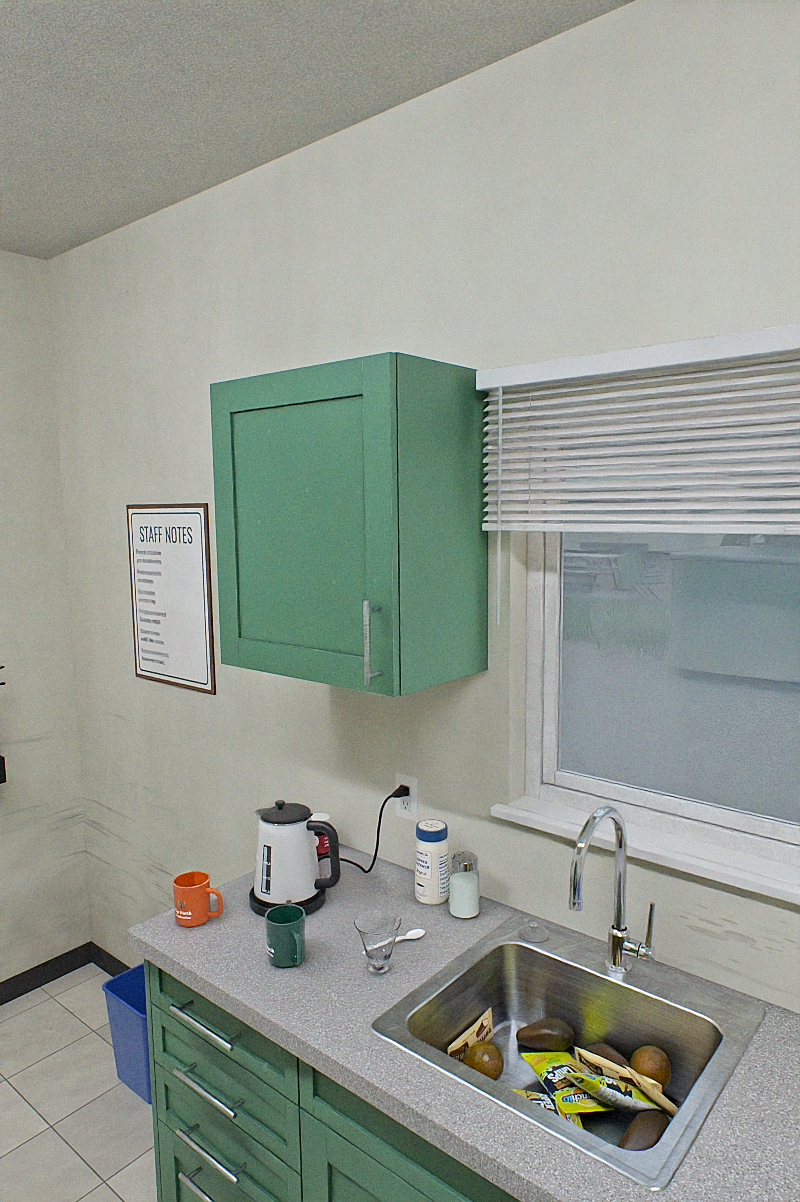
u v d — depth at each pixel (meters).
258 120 1.844
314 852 1.821
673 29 1.385
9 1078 2.544
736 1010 1.426
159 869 2.790
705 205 1.381
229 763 2.456
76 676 3.037
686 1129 1.155
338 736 2.125
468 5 1.430
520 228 1.617
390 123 1.802
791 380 1.385
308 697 2.186
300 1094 1.450
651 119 1.425
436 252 1.757
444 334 1.766
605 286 1.513
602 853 1.645
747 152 1.329
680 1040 1.440
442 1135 1.172
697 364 1.354
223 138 1.932
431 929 1.716
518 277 1.632
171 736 2.652
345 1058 1.317
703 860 1.502
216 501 1.829
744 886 1.431
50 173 2.120
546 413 1.547
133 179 2.165
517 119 1.596
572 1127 1.163
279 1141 1.509
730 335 1.293
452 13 1.452
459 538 1.660
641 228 1.457
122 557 2.734
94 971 3.129
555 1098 1.402
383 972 1.559
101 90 1.704
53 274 2.836
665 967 1.565
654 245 1.445
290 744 2.257
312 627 1.674
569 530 1.537
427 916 1.770
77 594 2.966
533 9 1.444
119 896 2.998
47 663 2.967
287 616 1.722
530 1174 1.085
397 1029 1.385
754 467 1.316
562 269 1.567
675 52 1.387
